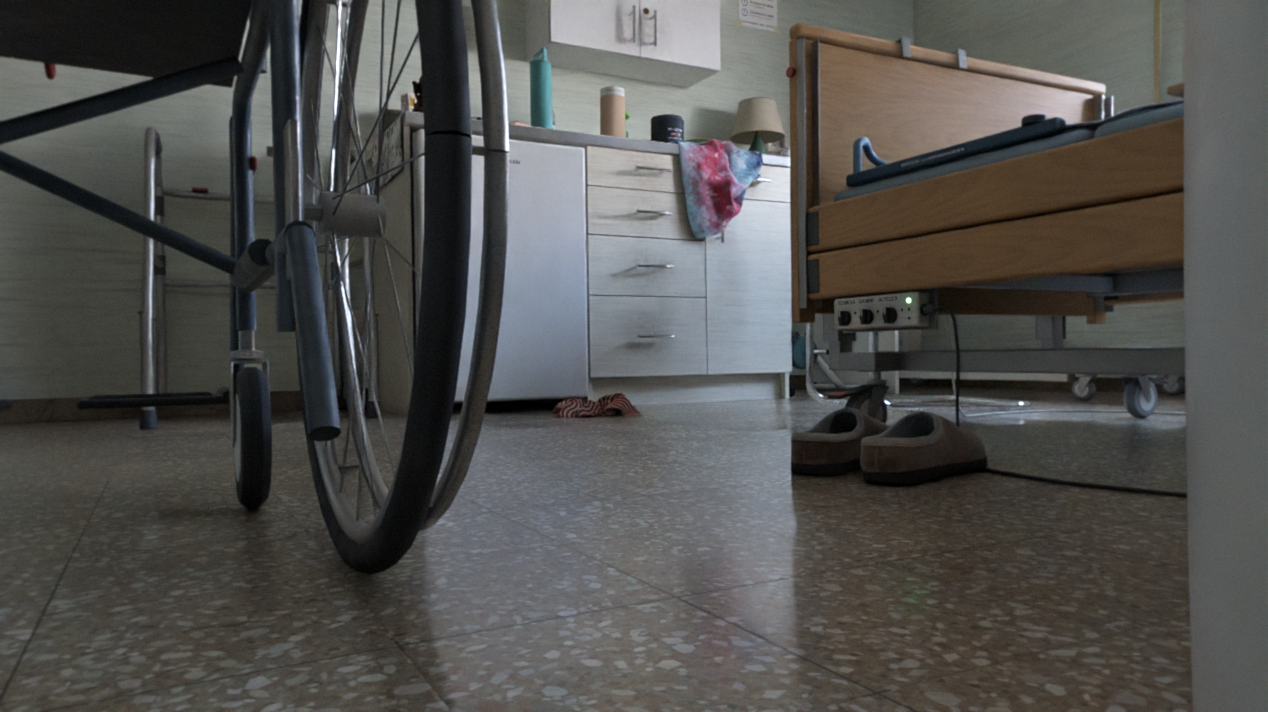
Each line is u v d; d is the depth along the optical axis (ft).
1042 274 4.333
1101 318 7.492
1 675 1.638
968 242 4.717
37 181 2.739
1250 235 0.766
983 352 5.134
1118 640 1.727
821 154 6.040
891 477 3.647
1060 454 4.711
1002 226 4.528
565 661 1.633
